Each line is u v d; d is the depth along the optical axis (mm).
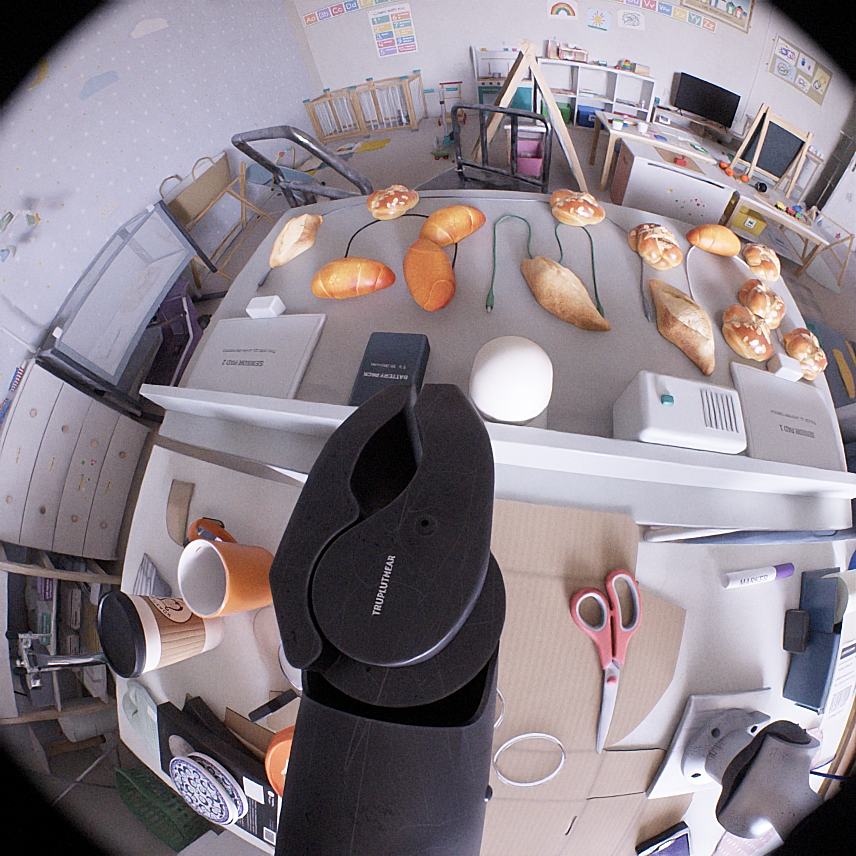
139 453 1303
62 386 793
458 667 69
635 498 300
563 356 374
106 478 1072
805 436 266
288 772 51
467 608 70
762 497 266
